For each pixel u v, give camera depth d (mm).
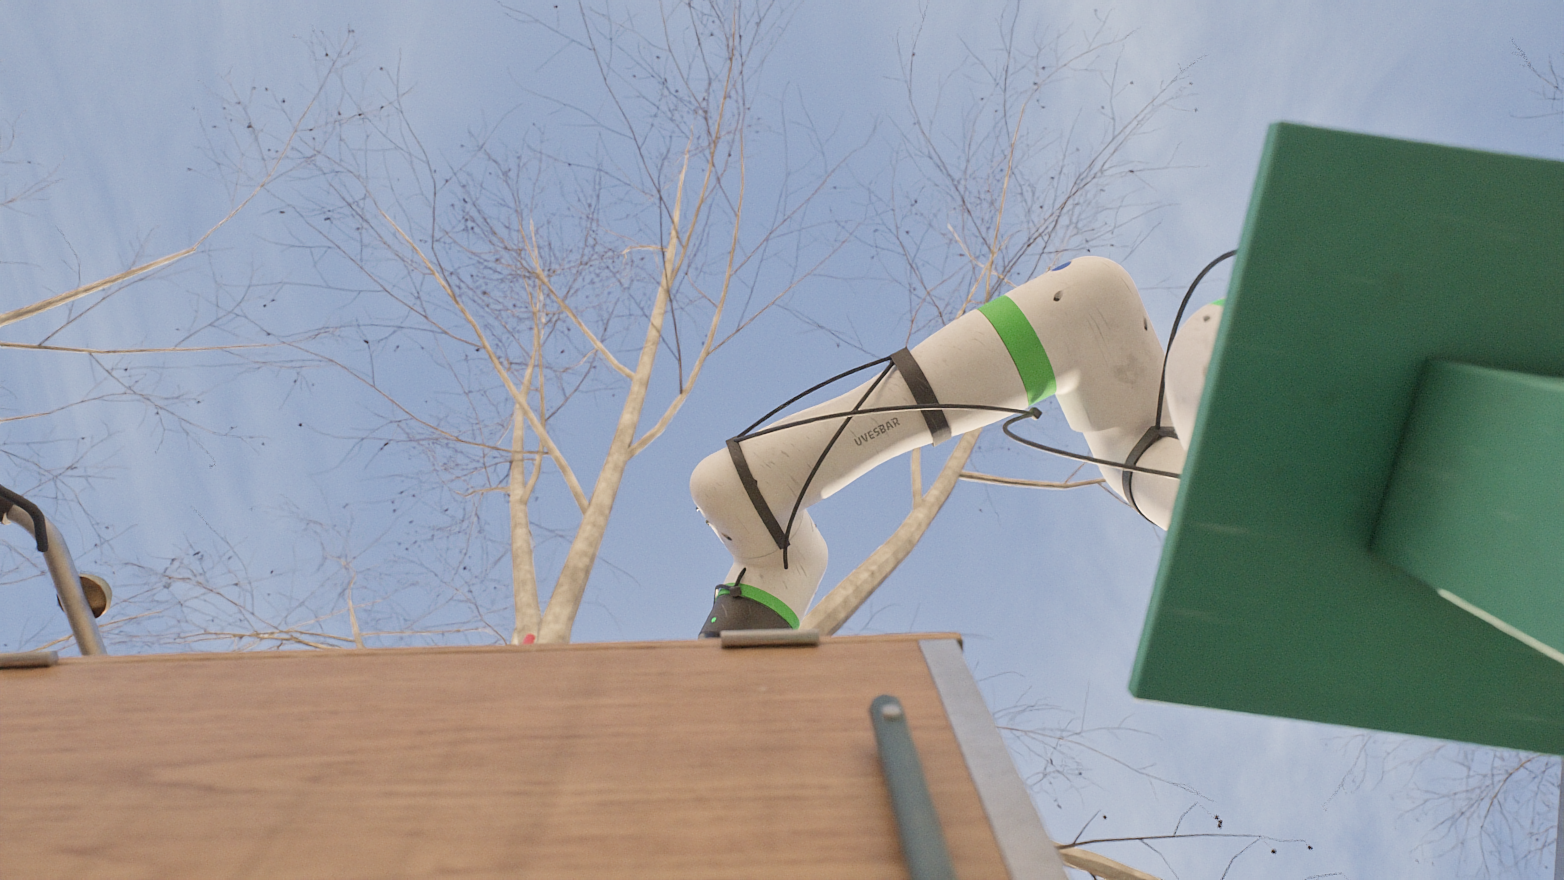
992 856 392
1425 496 443
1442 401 441
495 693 533
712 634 1077
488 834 413
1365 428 463
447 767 463
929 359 1032
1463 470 424
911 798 390
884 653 569
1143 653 491
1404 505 456
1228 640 487
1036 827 407
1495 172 437
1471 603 410
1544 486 383
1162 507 936
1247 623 485
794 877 382
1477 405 421
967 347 1018
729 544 1093
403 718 509
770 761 462
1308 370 456
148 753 483
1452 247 444
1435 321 452
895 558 6904
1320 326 452
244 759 475
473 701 525
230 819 428
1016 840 399
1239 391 458
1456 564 421
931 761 459
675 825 416
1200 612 484
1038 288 1027
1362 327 452
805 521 1115
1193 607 483
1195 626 485
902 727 444
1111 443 1055
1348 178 437
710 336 8445
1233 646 488
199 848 409
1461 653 490
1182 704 495
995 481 8698
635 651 580
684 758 466
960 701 510
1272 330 452
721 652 576
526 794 441
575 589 6120
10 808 442
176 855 405
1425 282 448
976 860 389
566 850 402
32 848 414
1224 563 478
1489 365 457
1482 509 411
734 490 1042
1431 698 495
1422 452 449
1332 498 471
